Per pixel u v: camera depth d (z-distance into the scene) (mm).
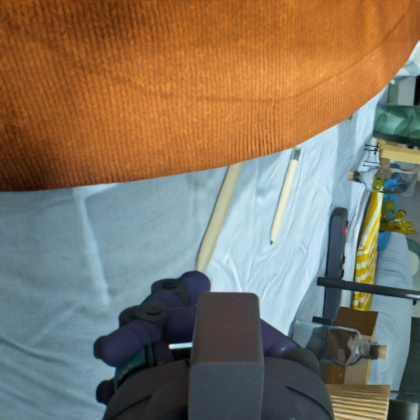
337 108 194
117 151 157
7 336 254
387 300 1514
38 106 139
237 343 123
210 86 155
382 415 499
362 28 190
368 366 899
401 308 1536
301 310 662
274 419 137
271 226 468
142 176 167
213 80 154
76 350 260
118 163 161
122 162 161
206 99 157
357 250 955
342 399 516
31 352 257
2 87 131
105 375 270
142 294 268
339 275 808
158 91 149
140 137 157
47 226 227
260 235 439
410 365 2003
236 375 118
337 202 818
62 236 230
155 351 167
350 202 959
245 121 170
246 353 120
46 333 252
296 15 158
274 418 137
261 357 121
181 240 291
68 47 129
